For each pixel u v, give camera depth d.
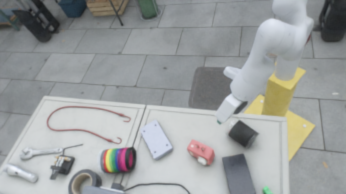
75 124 1.112
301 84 1.805
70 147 1.042
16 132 2.121
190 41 2.323
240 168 0.809
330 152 1.492
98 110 1.132
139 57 2.344
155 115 1.049
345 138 1.521
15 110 2.282
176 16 2.591
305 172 1.457
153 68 2.220
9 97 2.404
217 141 0.922
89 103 1.170
